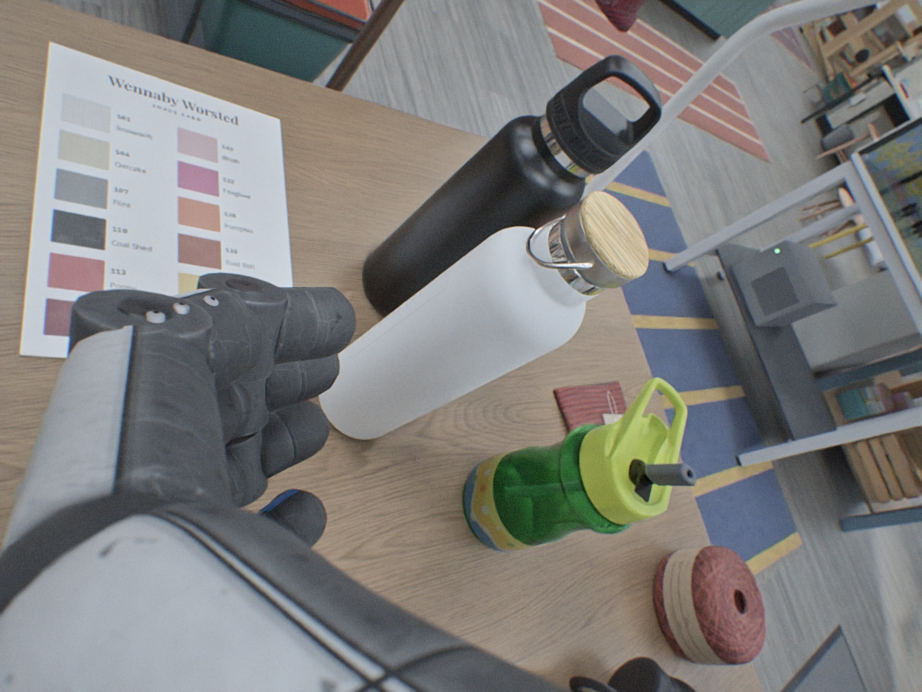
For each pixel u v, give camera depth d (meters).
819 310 2.440
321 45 1.303
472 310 0.309
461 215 0.408
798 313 2.382
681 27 4.232
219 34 1.232
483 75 2.251
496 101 2.239
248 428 0.149
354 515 0.426
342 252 0.509
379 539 0.431
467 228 0.410
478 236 0.411
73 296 0.360
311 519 0.184
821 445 2.129
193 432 0.066
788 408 2.308
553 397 0.614
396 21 2.022
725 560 0.583
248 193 0.468
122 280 0.382
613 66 0.327
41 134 0.384
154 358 0.075
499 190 0.381
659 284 2.513
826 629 2.333
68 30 0.425
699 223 3.062
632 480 0.388
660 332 2.363
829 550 2.608
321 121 0.551
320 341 0.130
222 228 0.442
